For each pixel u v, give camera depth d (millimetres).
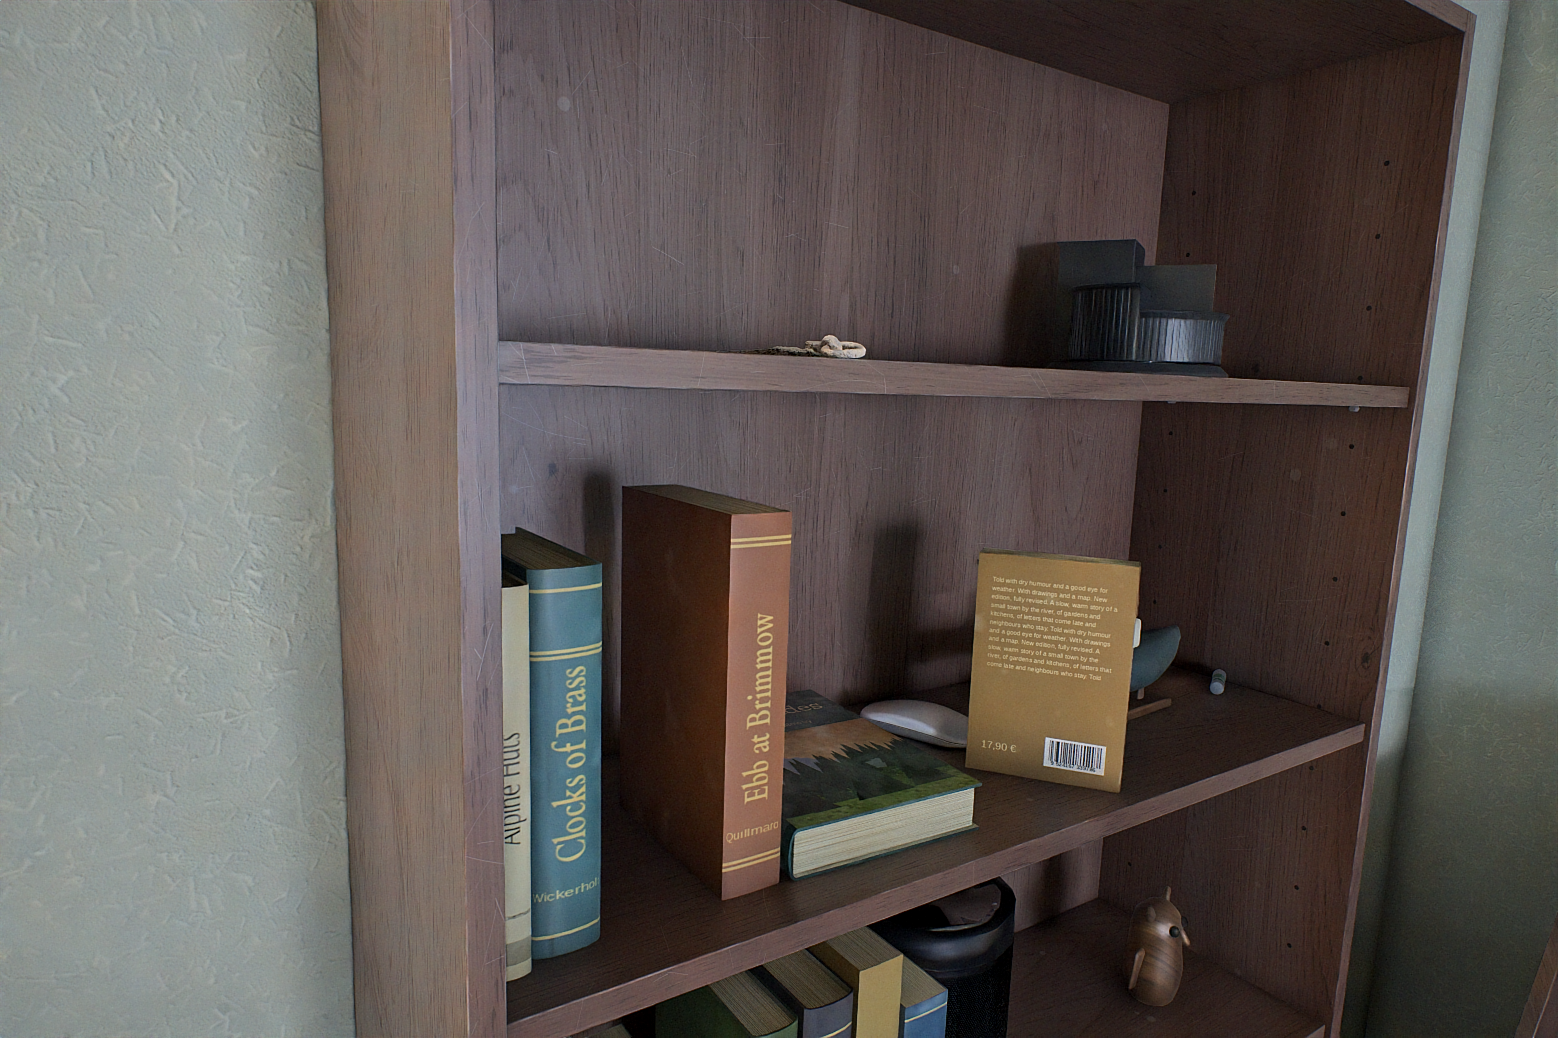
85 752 597
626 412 733
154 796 621
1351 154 885
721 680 544
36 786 585
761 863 570
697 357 451
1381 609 886
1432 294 840
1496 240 1540
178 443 600
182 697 622
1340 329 902
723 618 538
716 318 764
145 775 617
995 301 933
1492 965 1603
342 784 686
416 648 470
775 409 808
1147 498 1086
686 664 579
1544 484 1505
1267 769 811
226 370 609
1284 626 963
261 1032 680
